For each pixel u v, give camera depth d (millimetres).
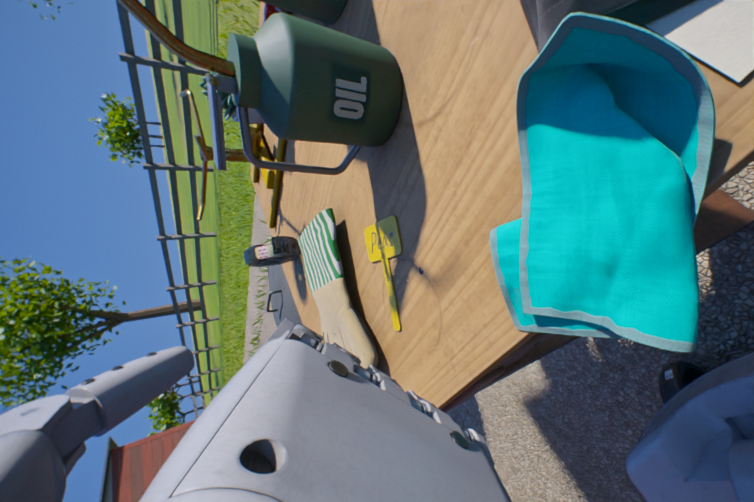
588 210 140
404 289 283
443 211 230
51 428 67
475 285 213
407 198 263
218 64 203
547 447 1075
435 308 251
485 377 305
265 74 203
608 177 129
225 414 52
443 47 210
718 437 455
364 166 313
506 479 1243
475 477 74
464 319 226
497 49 178
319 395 64
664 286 119
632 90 127
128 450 5373
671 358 765
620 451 886
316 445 52
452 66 206
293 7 299
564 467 1033
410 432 74
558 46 111
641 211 119
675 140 118
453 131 212
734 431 450
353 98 227
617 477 902
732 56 106
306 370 70
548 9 127
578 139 136
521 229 167
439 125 222
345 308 341
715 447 450
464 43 196
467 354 228
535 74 138
